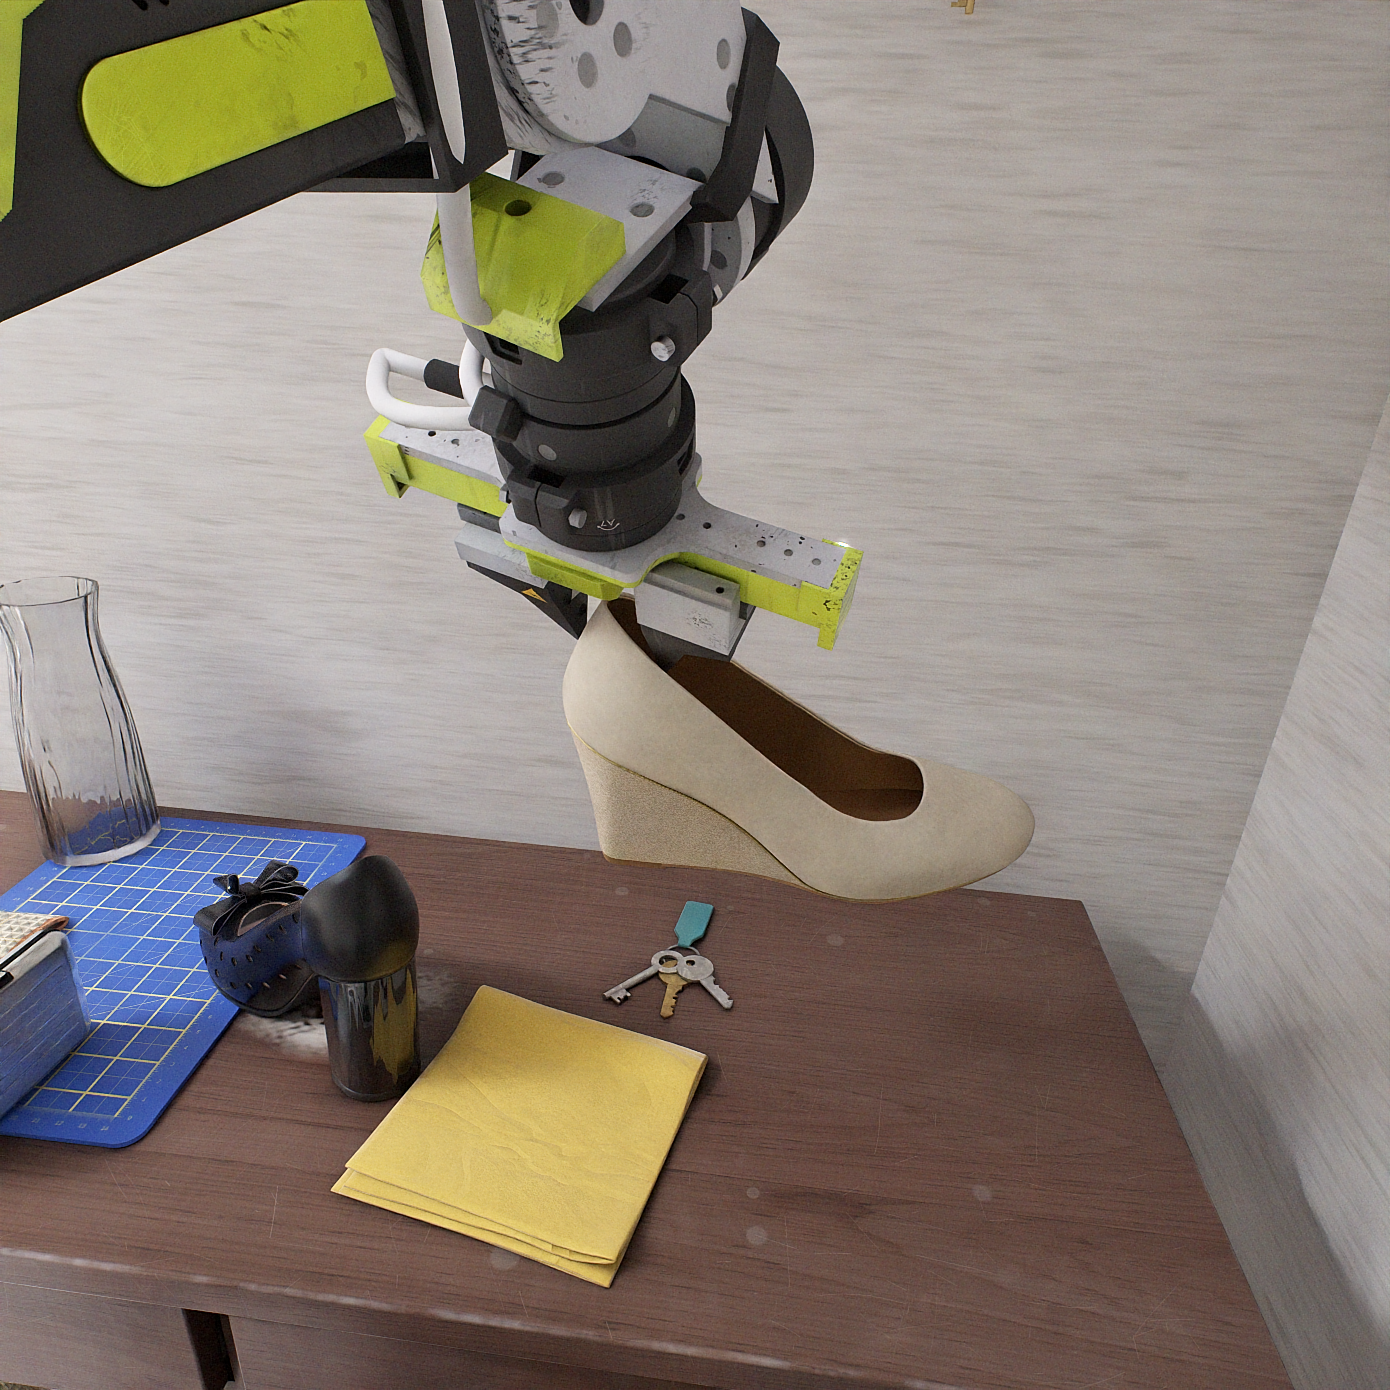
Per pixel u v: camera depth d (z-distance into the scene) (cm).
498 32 18.4
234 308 65.1
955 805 46.2
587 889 72.1
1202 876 74.2
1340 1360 55.9
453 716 76.0
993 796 47.6
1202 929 76.1
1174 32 53.2
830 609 31.9
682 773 42.2
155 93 13.8
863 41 55.0
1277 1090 64.7
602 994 61.8
